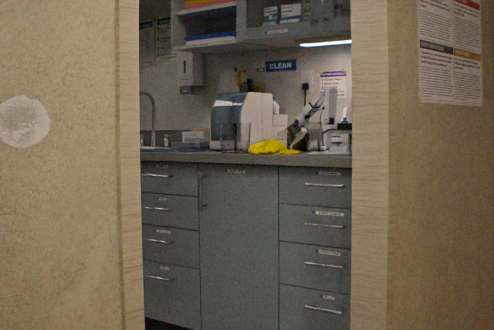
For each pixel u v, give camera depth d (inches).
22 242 45.88
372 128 84.55
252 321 114.31
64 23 47.73
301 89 133.83
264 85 139.64
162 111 159.39
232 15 139.57
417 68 89.79
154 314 129.96
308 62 132.60
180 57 149.14
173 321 126.68
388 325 85.46
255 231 112.72
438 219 96.59
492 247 114.80
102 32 50.39
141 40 162.68
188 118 154.13
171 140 156.96
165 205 126.00
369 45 84.01
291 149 122.13
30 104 45.94
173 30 137.98
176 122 156.65
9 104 44.67
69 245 48.94
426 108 92.20
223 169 116.37
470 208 105.93
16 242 45.51
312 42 120.47
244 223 114.13
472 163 105.83
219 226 117.75
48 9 46.61
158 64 159.39
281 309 110.23
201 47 134.44
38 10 45.99
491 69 111.49
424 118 91.81
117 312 52.57
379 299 85.27
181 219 123.55
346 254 101.77
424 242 93.34
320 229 104.51
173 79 156.48
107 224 51.57
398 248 87.42
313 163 103.24
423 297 94.07
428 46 92.19
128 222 52.54
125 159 52.08
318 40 119.58
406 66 87.32
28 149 46.01
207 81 149.80
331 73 129.37
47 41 46.73
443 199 97.63
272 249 110.68
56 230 48.03
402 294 89.00
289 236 108.35
